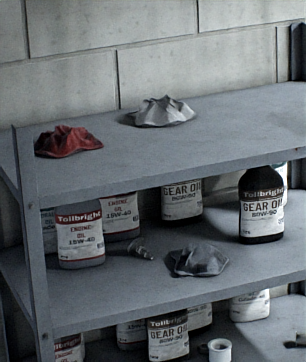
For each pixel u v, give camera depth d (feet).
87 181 7.480
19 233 8.992
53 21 8.412
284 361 9.128
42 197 7.280
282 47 9.253
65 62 8.577
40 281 7.499
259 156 7.795
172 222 9.116
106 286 8.232
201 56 9.000
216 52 9.038
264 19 9.090
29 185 7.202
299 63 9.337
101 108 8.839
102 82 8.758
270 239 8.773
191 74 9.028
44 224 8.670
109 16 8.569
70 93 8.691
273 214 8.693
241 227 8.738
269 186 8.582
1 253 8.840
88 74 8.688
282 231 8.803
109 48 8.683
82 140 8.025
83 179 7.517
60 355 8.725
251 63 9.198
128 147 8.049
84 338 9.597
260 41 9.153
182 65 8.967
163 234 9.033
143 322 9.335
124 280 8.309
